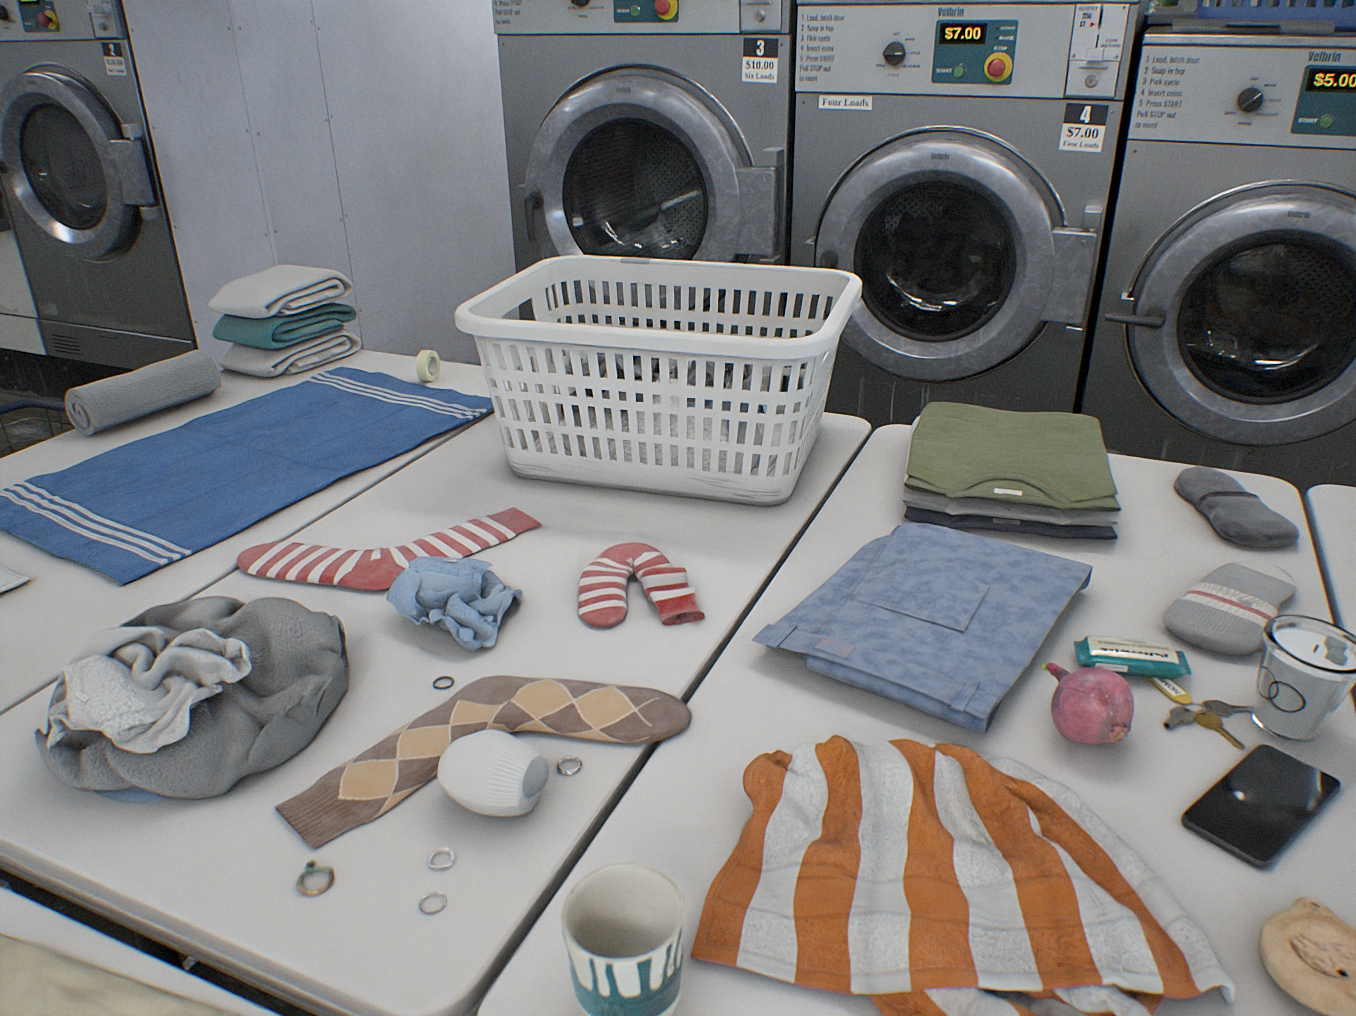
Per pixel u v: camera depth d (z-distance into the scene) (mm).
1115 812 858
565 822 857
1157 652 1019
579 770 915
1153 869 801
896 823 803
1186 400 2340
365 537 1323
